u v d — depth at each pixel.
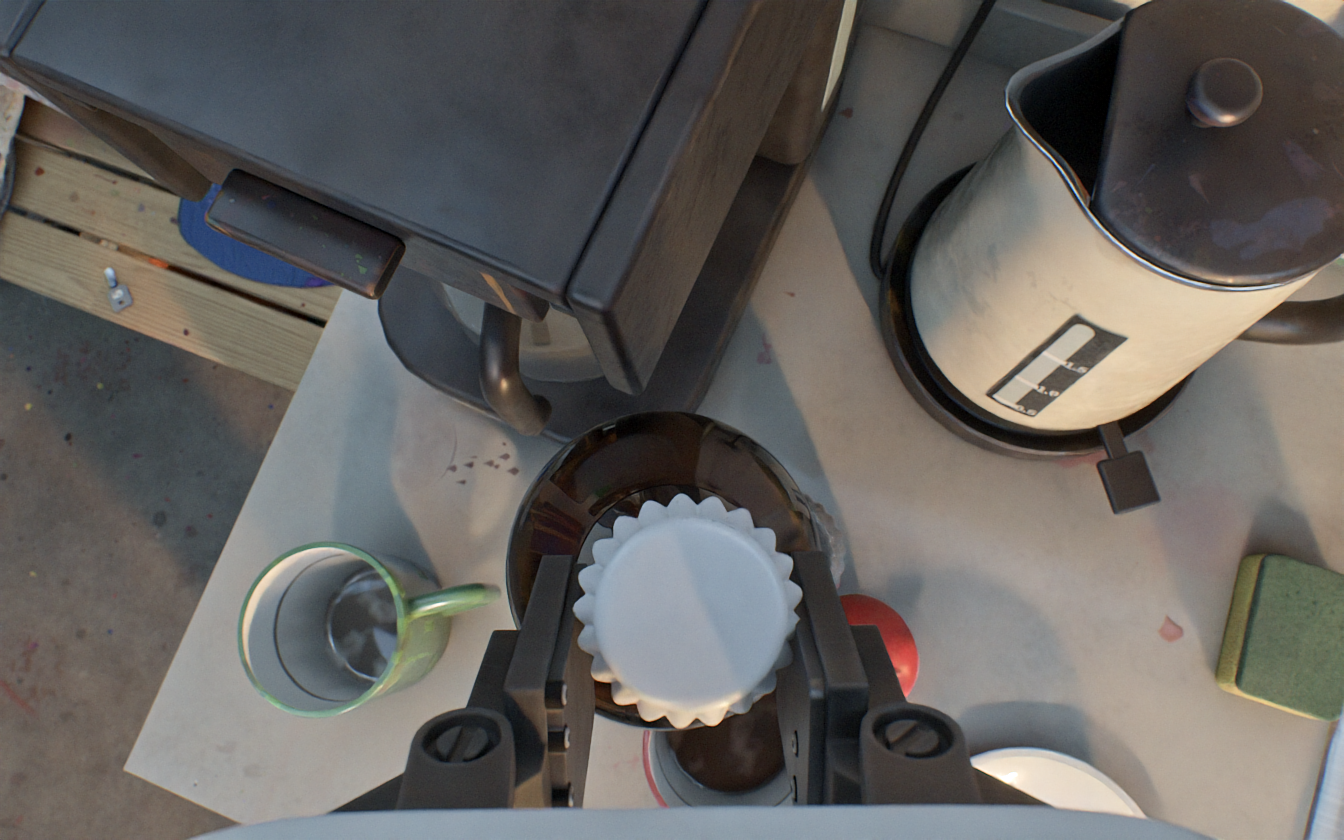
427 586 0.498
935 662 0.510
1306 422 0.525
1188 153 0.329
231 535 0.546
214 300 1.064
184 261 1.076
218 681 0.529
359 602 0.527
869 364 0.547
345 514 0.545
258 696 0.526
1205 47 0.337
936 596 0.517
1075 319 0.385
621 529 0.131
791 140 0.497
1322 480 0.518
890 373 0.545
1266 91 0.331
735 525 0.129
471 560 0.536
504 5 0.248
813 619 0.130
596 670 0.130
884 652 0.135
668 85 0.242
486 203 0.237
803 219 0.568
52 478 1.500
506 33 0.246
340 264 0.266
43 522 1.485
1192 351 0.389
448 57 0.246
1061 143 0.500
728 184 0.314
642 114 0.240
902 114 0.579
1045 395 0.454
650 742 0.422
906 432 0.537
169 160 0.328
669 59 0.242
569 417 0.509
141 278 1.075
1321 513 0.514
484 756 0.107
